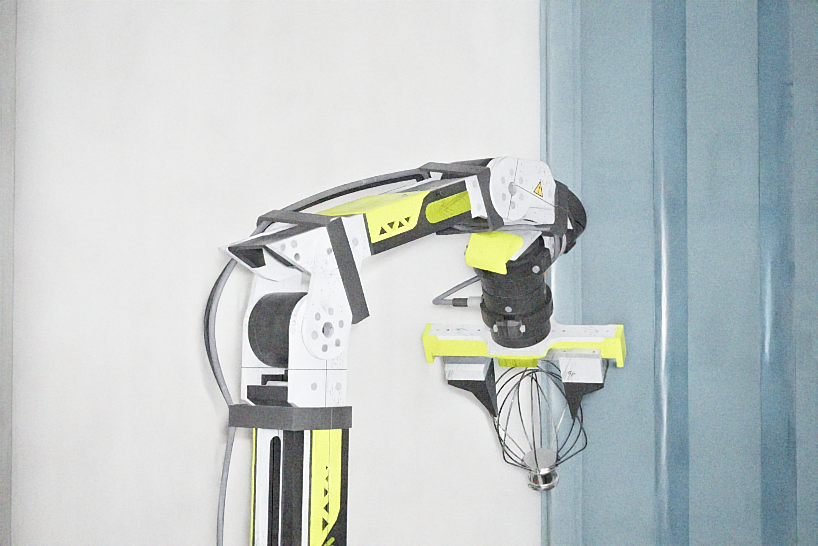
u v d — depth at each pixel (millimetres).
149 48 1659
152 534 1641
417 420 1724
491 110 1761
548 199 1195
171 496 1648
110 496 1631
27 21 1626
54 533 1614
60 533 1616
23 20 1625
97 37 1645
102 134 1643
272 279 1036
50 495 1614
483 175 1135
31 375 1614
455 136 1748
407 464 1719
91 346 1631
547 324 1233
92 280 1634
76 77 1637
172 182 1661
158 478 1645
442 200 1092
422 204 1076
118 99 1648
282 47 1698
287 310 990
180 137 1665
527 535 1754
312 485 983
